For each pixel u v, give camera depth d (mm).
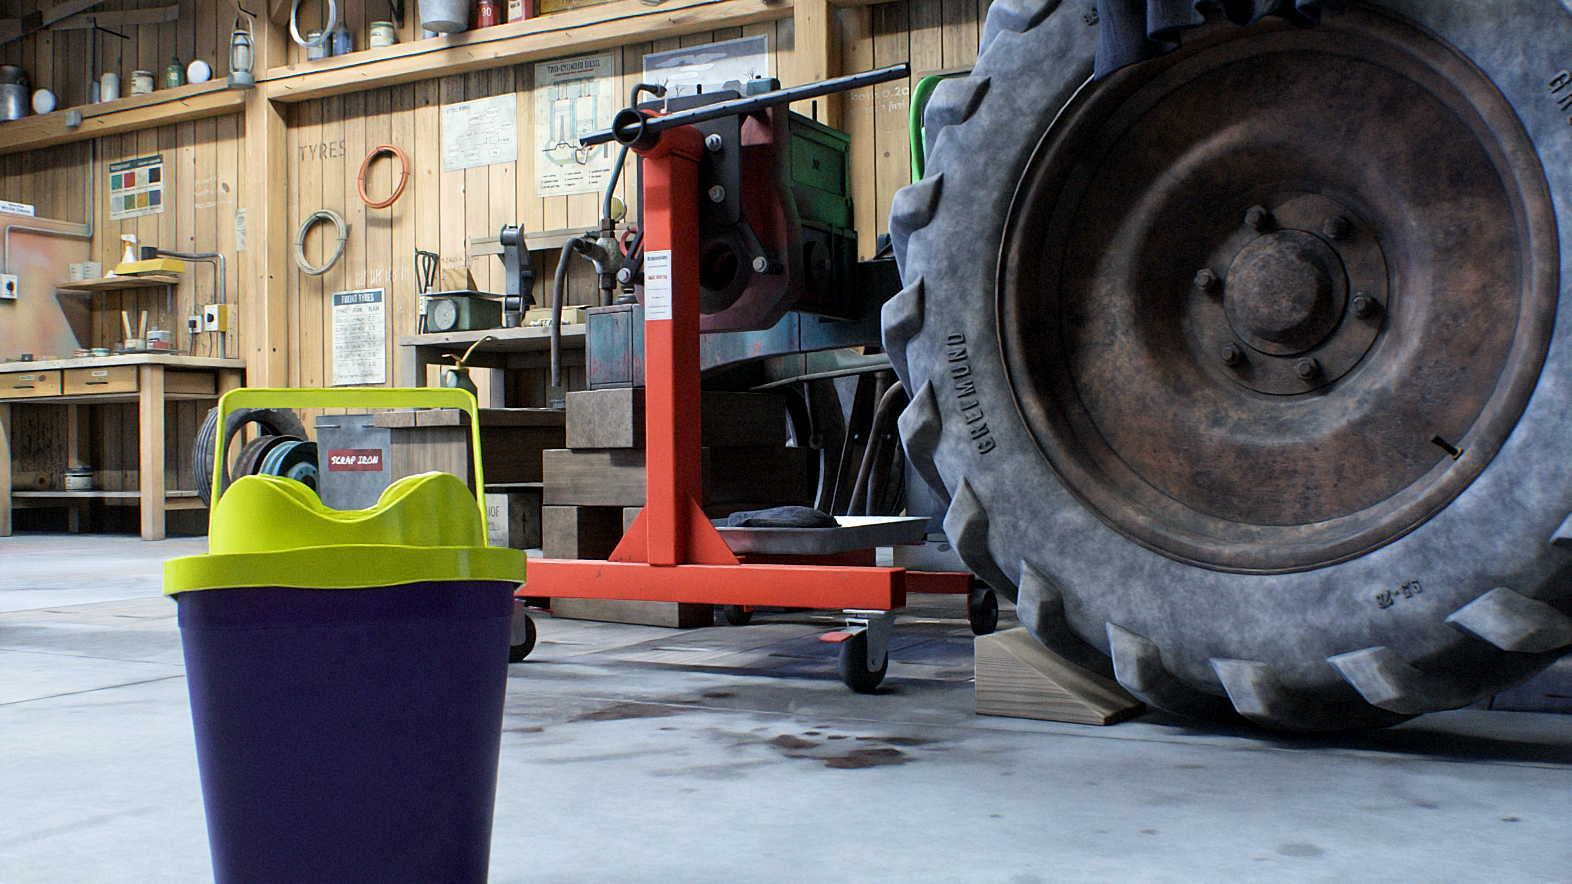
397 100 6931
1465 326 1713
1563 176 1568
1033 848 1333
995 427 1988
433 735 968
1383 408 1767
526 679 2405
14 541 6946
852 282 2752
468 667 973
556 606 3341
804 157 2625
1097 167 1996
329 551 927
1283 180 1893
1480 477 1628
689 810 1496
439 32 6603
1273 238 1896
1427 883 1198
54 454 8065
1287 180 1890
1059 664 2031
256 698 934
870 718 2010
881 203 5790
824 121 5747
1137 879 1229
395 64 6757
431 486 981
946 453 2029
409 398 1291
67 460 8014
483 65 6618
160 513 6900
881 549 5624
